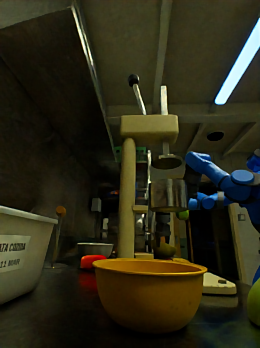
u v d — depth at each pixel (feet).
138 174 7.159
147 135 1.670
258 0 3.835
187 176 3.121
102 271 0.640
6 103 1.763
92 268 1.725
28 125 2.111
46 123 2.520
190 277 0.586
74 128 2.721
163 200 1.390
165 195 1.397
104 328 0.618
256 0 3.837
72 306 0.808
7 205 1.784
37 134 2.298
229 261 14.633
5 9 1.332
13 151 1.863
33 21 1.391
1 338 0.536
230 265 14.532
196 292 0.599
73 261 2.393
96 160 3.796
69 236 3.193
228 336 0.593
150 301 0.546
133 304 0.556
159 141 1.757
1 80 1.699
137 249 3.958
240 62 4.432
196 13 4.090
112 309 0.599
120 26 4.393
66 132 2.832
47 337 0.550
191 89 6.118
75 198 3.686
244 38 4.550
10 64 1.746
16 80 1.904
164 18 3.810
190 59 5.119
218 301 0.948
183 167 10.075
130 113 6.704
